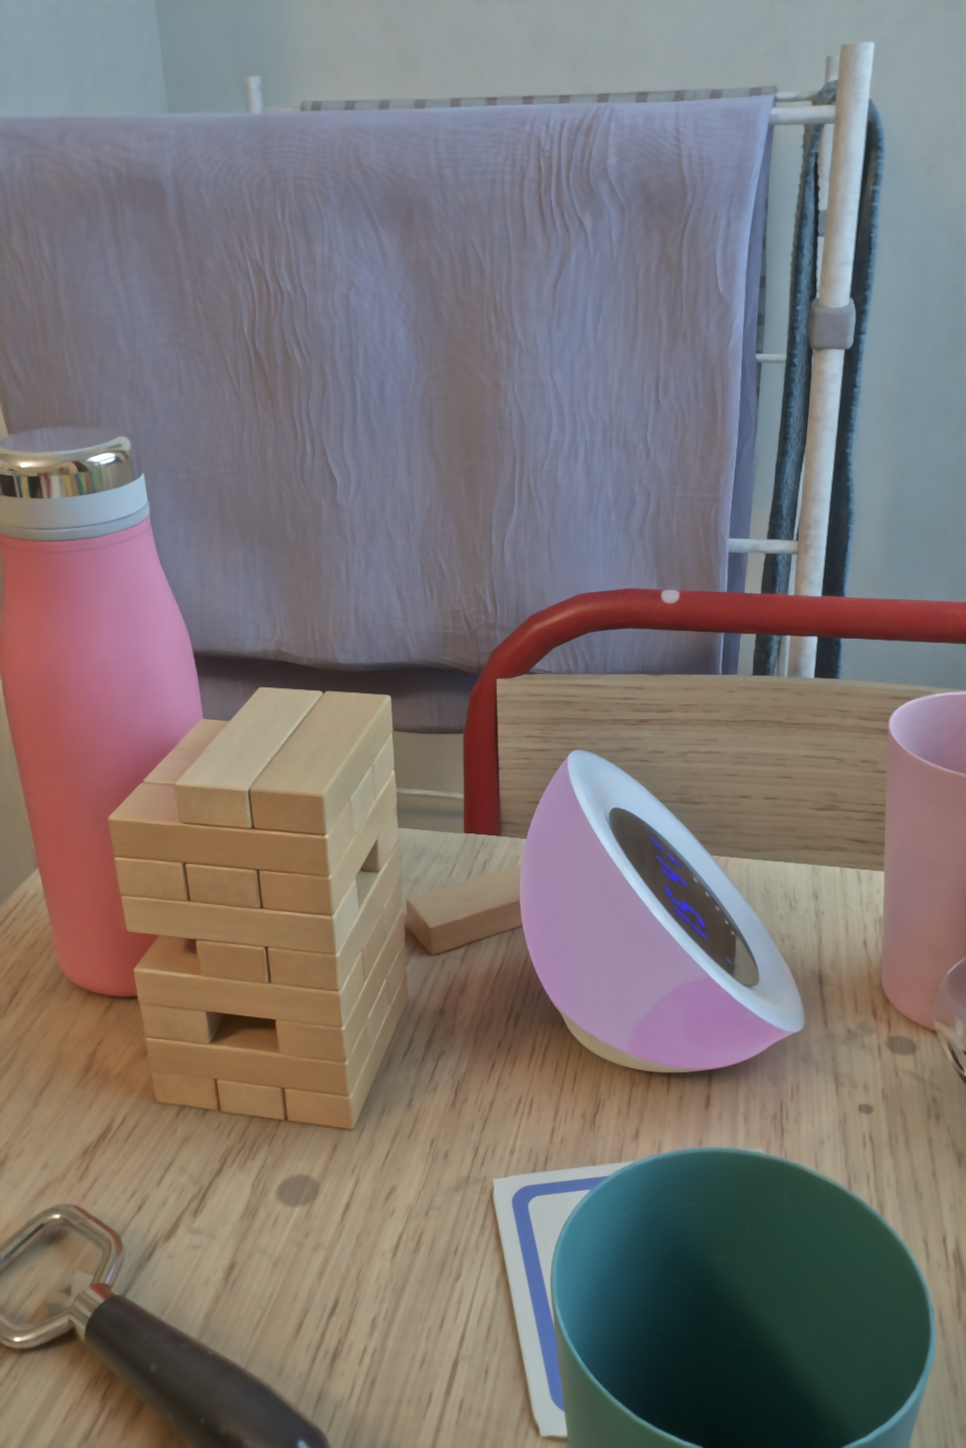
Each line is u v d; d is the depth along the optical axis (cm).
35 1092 48.6
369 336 72.6
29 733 48.4
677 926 43.4
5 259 75.0
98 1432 36.3
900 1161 44.4
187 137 70.6
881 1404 28.0
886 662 142.6
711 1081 48.1
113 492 45.8
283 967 43.8
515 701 71.7
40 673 47.1
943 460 132.3
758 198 68.2
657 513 73.8
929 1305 25.6
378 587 78.7
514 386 71.4
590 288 69.1
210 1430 34.2
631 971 43.8
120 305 74.7
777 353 131.3
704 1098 47.3
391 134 68.3
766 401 133.5
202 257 72.8
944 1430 35.7
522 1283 40.0
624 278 68.7
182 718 49.8
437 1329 38.9
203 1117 47.1
